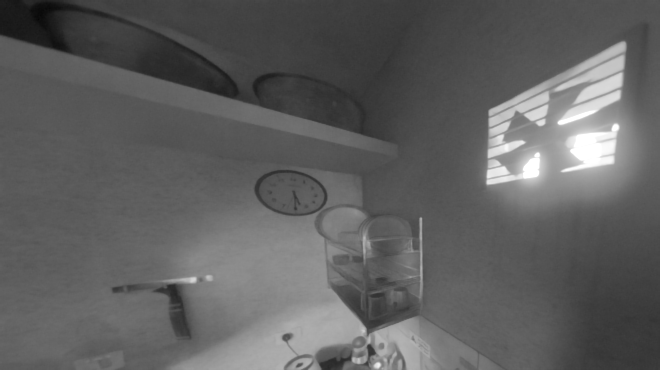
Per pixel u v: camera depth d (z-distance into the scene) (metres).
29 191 0.590
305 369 0.914
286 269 1.009
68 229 0.633
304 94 0.660
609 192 0.330
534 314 0.445
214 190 0.825
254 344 0.957
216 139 0.663
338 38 0.759
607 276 0.340
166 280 0.767
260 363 0.979
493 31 0.466
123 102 0.456
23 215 0.587
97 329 0.684
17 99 0.444
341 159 0.883
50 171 0.606
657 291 0.297
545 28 0.382
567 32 0.356
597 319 0.356
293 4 0.640
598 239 0.346
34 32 0.508
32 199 0.593
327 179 1.087
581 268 0.369
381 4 0.640
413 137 0.751
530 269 0.444
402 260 0.895
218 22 0.697
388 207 0.960
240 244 0.891
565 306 0.395
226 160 0.839
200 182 0.799
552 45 0.376
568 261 0.384
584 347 0.375
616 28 0.308
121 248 0.698
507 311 0.498
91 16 0.428
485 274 0.541
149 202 0.726
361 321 0.738
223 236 0.855
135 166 0.700
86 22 0.427
